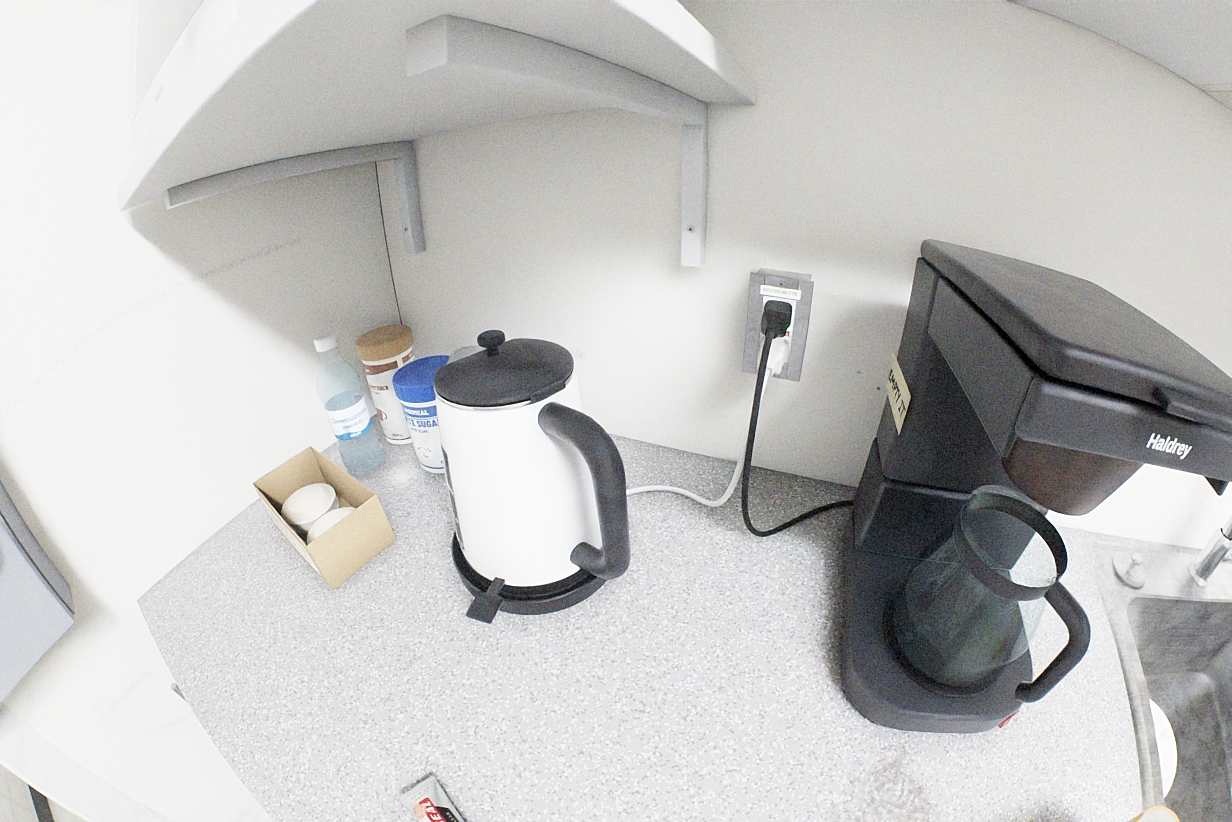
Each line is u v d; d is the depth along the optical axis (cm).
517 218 56.2
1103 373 11.4
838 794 23.4
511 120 49.5
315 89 16.4
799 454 56.0
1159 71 15.0
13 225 13.2
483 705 31.5
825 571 43.1
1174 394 9.5
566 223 53.9
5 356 15.4
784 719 29.9
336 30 10.0
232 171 33.2
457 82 23.2
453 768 26.3
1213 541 24.2
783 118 38.5
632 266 53.3
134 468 33.7
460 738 28.6
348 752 25.7
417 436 55.8
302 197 50.8
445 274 65.6
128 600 31.3
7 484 15.9
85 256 23.7
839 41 32.1
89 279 24.9
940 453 32.4
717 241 47.8
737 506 52.7
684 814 23.7
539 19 13.5
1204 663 23.1
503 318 65.1
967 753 23.3
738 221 45.8
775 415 54.9
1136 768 13.5
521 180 53.2
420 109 30.9
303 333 56.8
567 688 33.4
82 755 16.1
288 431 56.9
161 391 36.9
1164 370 10.1
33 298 18.1
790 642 36.3
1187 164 17.7
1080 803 14.4
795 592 41.2
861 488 43.2
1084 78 21.4
